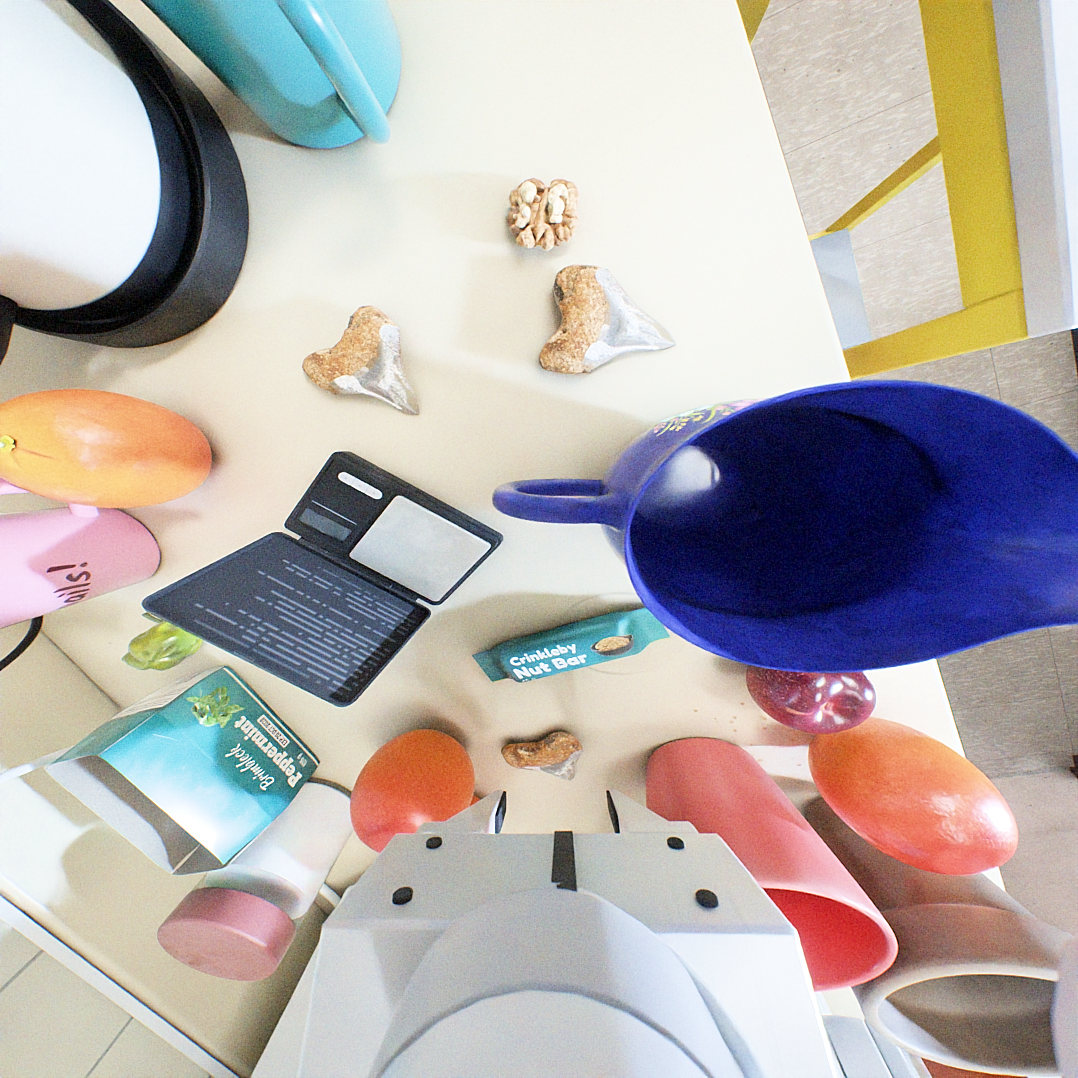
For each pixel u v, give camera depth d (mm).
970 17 143
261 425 218
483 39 153
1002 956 158
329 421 213
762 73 787
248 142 174
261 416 216
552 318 183
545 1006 63
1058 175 138
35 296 163
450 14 152
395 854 134
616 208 166
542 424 200
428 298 186
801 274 166
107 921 258
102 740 220
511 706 265
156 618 272
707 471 195
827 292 639
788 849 174
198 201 171
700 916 101
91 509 225
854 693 182
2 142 119
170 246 169
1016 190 149
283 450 222
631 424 195
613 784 278
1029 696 1167
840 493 148
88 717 294
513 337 188
